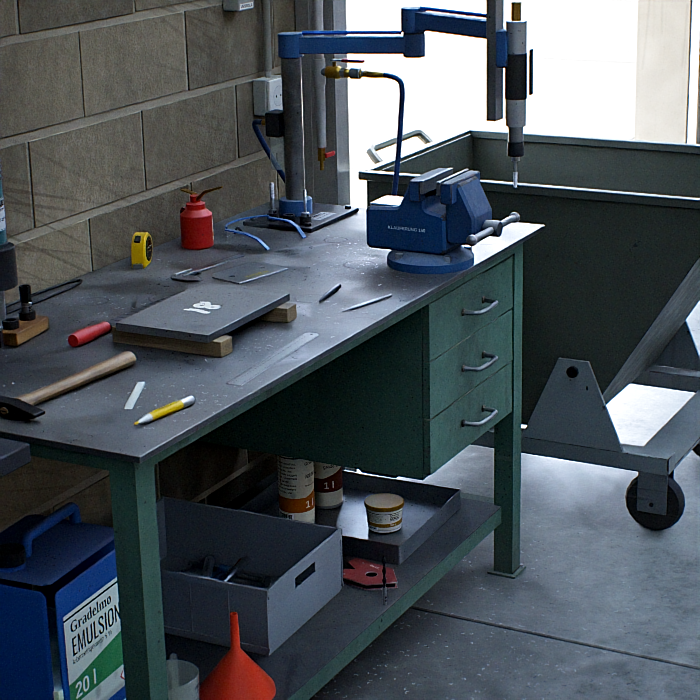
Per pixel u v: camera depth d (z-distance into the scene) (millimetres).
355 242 3788
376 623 3519
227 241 3825
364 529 3960
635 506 4365
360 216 4039
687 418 4594
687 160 4685
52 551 3046
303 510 3948
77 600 2982
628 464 4263
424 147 4711
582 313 4225
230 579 3613
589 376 4238
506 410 3955
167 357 2994
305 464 3918
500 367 3886
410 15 3807
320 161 4242
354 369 3621
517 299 3922
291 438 3753
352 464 3692
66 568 2976
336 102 4268
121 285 3476
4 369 2949
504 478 4054
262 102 4110
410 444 3606
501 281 3831
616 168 4793
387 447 3637
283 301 3203
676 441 4426
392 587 3652
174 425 2652
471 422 3721
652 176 4748
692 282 4290
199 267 3583
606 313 4193
